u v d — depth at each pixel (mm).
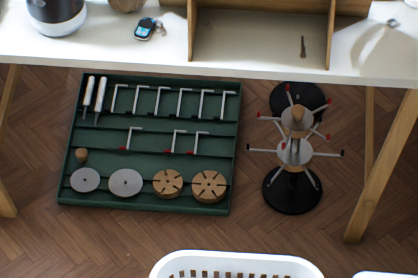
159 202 2984
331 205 2973
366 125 2883
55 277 2856
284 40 2323
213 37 2332
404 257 2872
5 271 2870
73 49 2319
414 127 3124
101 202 2960
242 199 2990
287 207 2955
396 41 2316
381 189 2700
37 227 2949
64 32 2327
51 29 2317
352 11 2318
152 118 3156
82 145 3103
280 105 3161
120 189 2996
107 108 3181
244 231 2929
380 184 2684
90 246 2910
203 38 2331
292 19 2359
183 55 2304
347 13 2336
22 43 2332
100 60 2301
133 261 2881
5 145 3113
